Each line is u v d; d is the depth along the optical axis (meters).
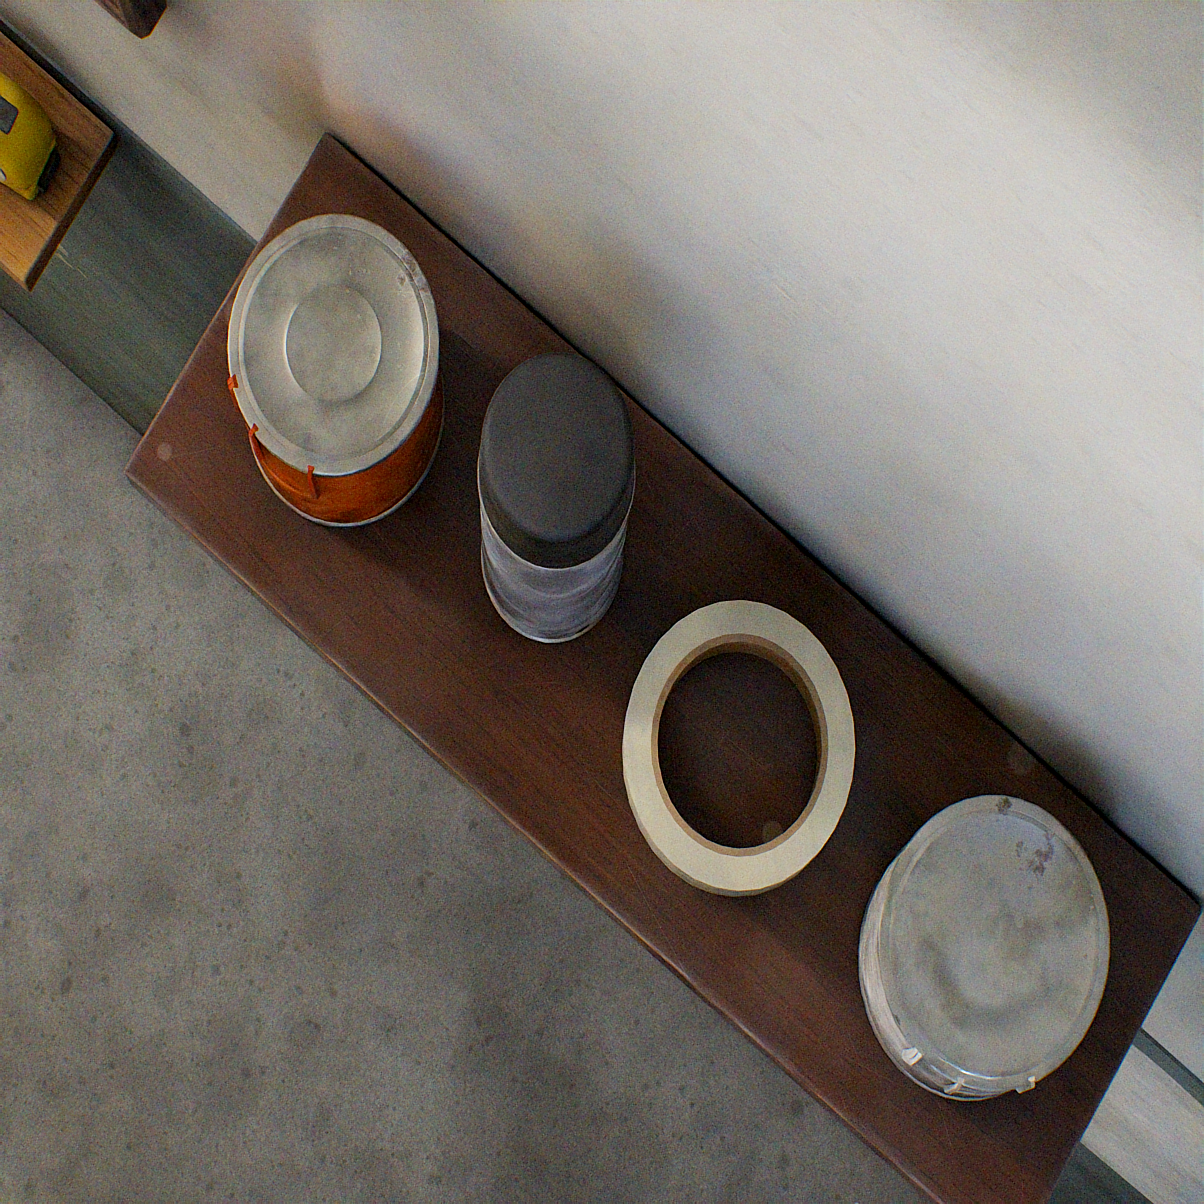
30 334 2.927
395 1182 2.837
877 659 1.451
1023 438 1.110
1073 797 1.446
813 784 1.439
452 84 1.273
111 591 2.898
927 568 1.337
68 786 2.874
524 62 1.181
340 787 2.882
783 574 1.455
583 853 1.436
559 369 1.259
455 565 1.451
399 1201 2.835
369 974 2.861
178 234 1.965
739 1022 1.428
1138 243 0.896
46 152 1.819
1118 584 1.162
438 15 1.211
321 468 1.353
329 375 1.360
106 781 2.876
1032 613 1.275
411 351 1.362
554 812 1.438
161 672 2.890
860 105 0.969
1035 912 1.360
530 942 2.869
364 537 1.451
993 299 1.020
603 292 1.361
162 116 1.729
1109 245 0.913
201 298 2.090
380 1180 2.837
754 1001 1.429
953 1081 1.348
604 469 1.255
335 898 2.868
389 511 1.449
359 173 1.473
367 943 2.864
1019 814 1.363
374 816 2.879
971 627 1.360
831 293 1.137
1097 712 1.321
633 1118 2.851
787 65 0.987
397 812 2.880
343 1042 2.852
